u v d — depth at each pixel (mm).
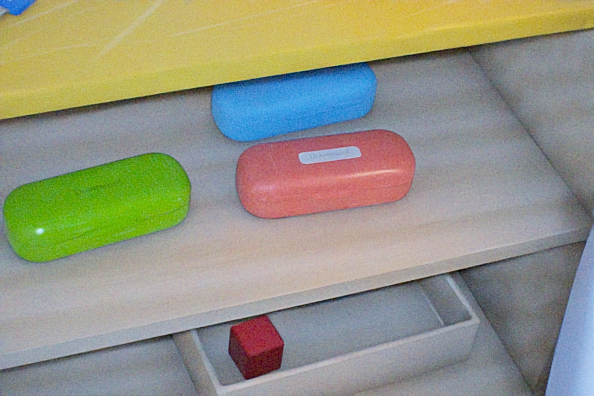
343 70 1083
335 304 1235
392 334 1214
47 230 912
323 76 1074
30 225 911
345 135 1021
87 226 926
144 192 947
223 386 1081
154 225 959
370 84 1080
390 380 1173
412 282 1268
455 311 1201
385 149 1012
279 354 1149
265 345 1136
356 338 1206
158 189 951
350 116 1087
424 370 1186
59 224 916
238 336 1141
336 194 987
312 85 1064
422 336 1148
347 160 997
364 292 1251
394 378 1174
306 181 979
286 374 1099
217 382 1084
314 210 998
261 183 972
